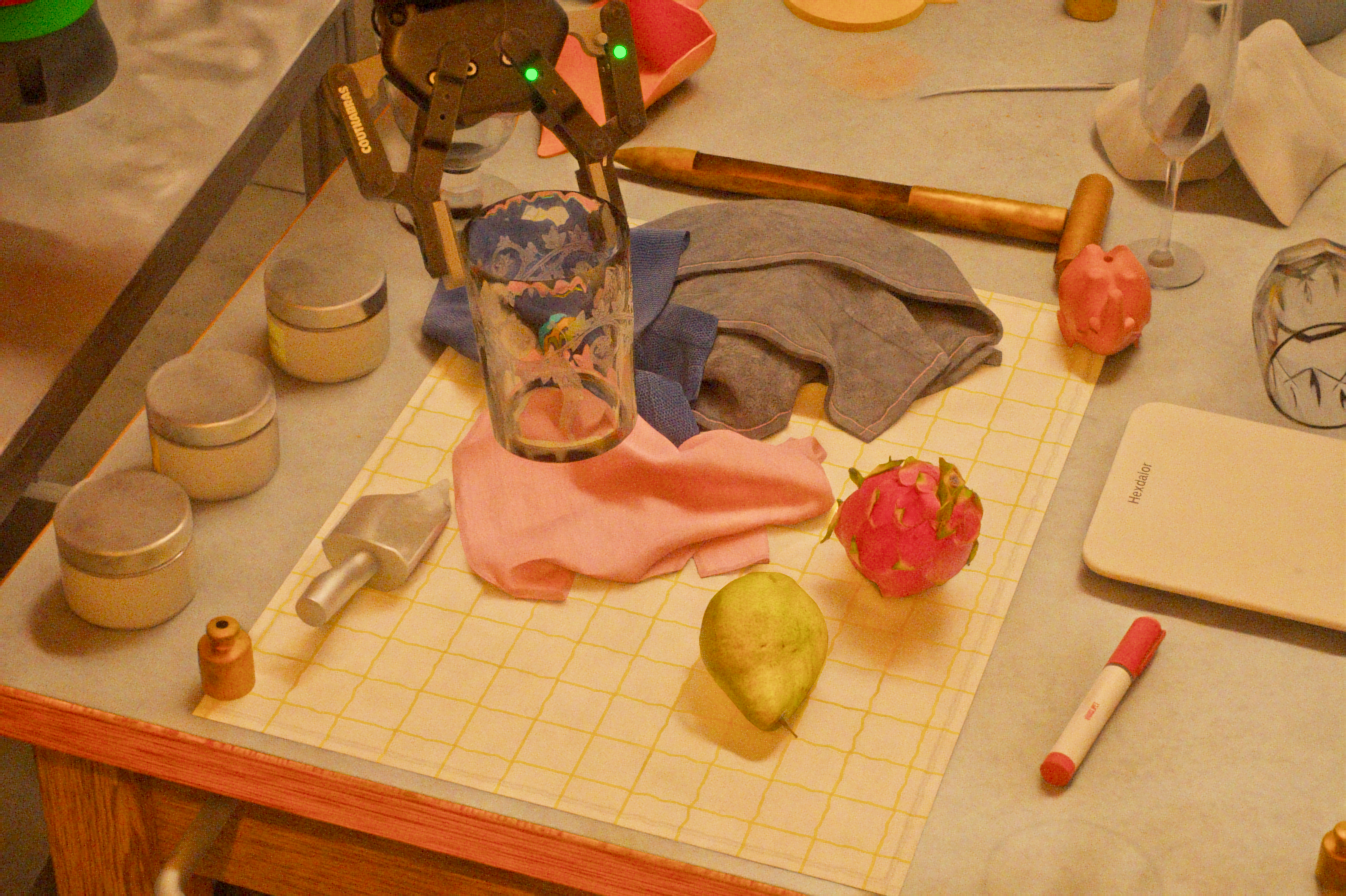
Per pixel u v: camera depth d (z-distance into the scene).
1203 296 1.907
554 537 1.673
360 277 1.804
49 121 2.212
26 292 2.037
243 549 1.687
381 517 1.700
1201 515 1.701
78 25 2.208
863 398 1.799
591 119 1.264
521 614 1.646
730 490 1.718
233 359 1.734
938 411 1.802
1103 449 1.777
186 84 2.258
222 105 2.235
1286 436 1.762
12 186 2.141
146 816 1.687
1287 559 1.672
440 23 1.247
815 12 2.166
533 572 1.668
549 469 1.736
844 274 1.845
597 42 1.267
